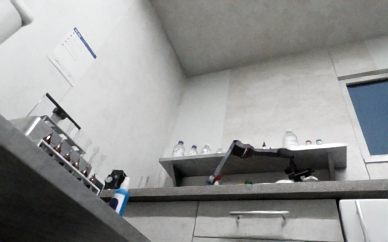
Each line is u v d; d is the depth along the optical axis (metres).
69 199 0.541
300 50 2.505
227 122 2.230
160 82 2.371
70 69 1.432
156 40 2.409
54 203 0.574
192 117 2.446
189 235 0.986
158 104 2.283
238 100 2.372
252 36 2.489
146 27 2.272
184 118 2.479
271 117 2.087
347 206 0.818
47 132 0.908
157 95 2.288
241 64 2.733
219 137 2.145
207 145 1.997
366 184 0.842
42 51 1.291
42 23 1.313
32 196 0.567
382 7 2.115
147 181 1.970
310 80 2.210
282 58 2.559
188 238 0.980
